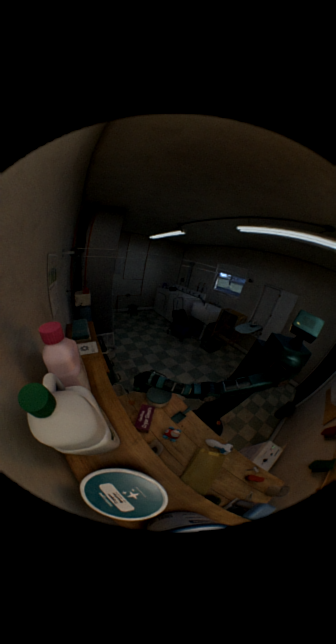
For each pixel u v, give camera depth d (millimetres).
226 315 2835
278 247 1600
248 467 281
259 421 1257
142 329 3274
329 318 1375
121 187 670
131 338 2828
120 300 3821
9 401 77
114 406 308
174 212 1355
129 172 428
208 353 2788
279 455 451
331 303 1306
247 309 2811
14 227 86
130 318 3724
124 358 2213
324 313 1452
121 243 2904
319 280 1417
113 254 1644
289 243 1227
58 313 715
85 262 1372
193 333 3399
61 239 577
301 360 379
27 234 155
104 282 1810
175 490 83
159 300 4141
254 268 2461
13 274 153
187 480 236
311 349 1700
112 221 1322
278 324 2095
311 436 370
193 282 4026
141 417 546
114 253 1643
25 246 171
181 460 375
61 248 649
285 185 250
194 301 3428
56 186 132
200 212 1226
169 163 332
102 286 1826
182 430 573
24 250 174
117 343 2566
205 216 1330
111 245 1546
